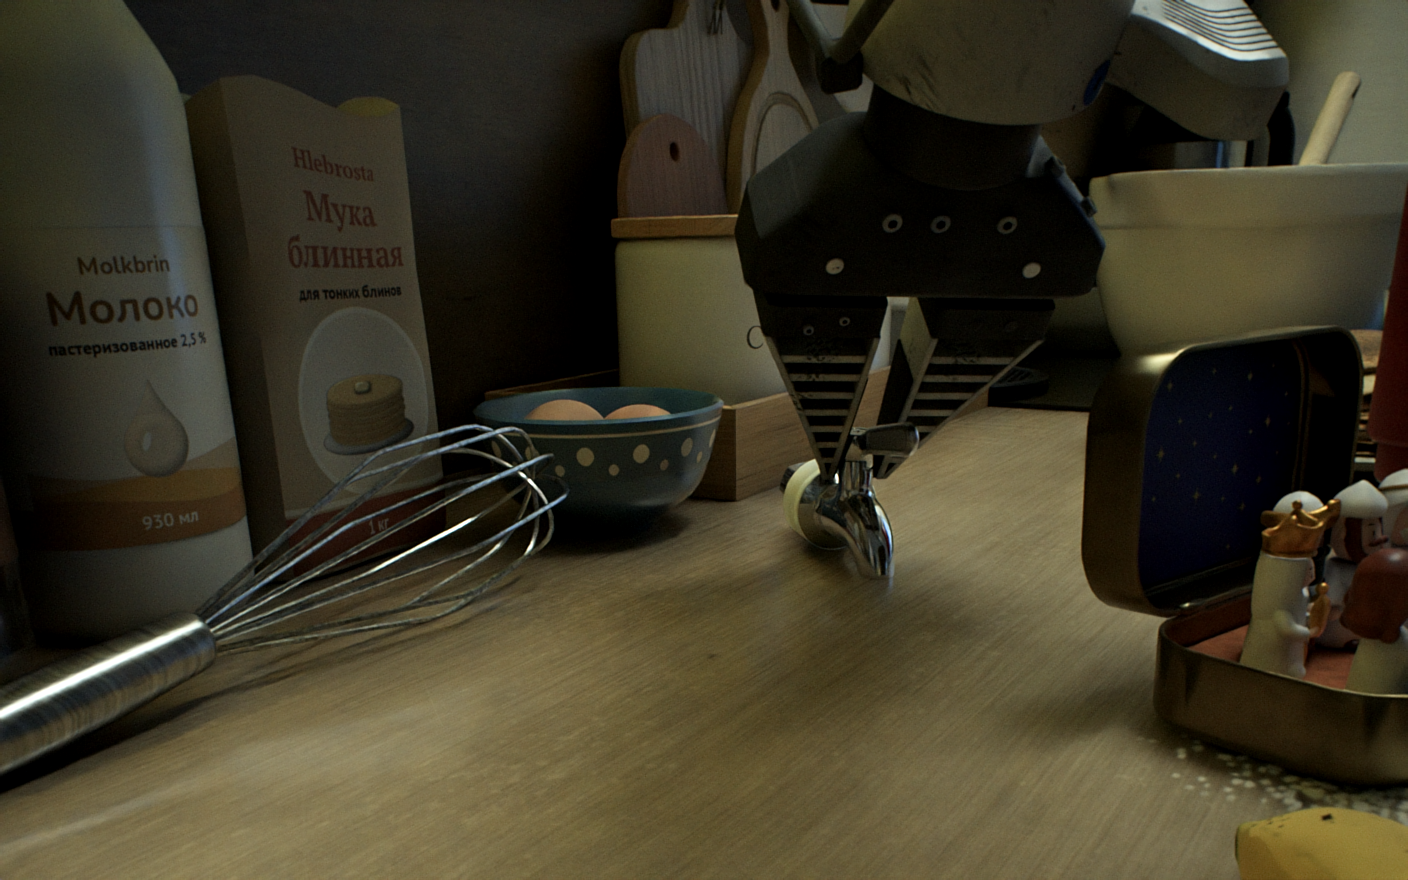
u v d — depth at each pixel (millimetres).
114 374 373
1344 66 1481
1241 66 310
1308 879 200
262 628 415
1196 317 808
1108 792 279
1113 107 1539
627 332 622
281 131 424
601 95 702
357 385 471
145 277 372
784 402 609
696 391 554
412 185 595
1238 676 286
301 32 527
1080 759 297
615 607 427
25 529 388
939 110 320
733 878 247
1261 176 748
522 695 348
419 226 603
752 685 351
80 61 348
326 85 543
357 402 473
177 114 379
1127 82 331
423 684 359
